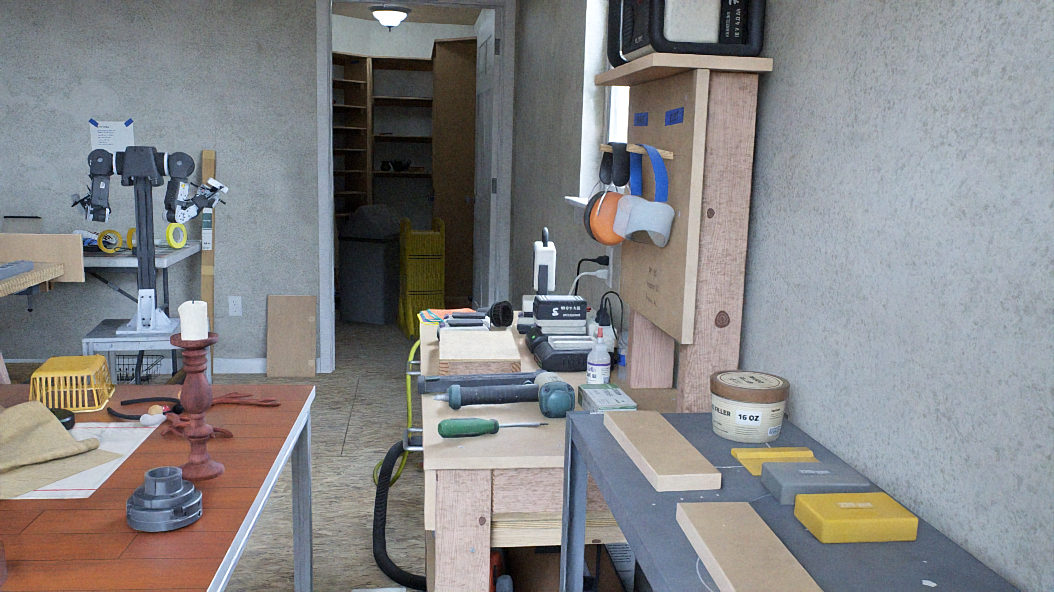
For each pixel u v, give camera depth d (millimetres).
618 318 2358
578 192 2944
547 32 3656
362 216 6035
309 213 4693
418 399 4389
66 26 4370
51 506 1251
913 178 964
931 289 929
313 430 3865
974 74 858
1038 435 766
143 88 4470
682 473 958
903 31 984
